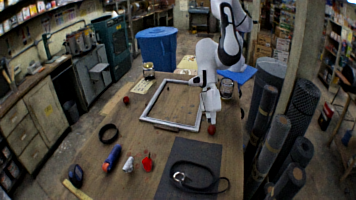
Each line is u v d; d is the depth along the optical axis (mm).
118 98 2541
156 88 945
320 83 2490
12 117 961
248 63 3043
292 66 944
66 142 1783
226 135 627
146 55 2278
